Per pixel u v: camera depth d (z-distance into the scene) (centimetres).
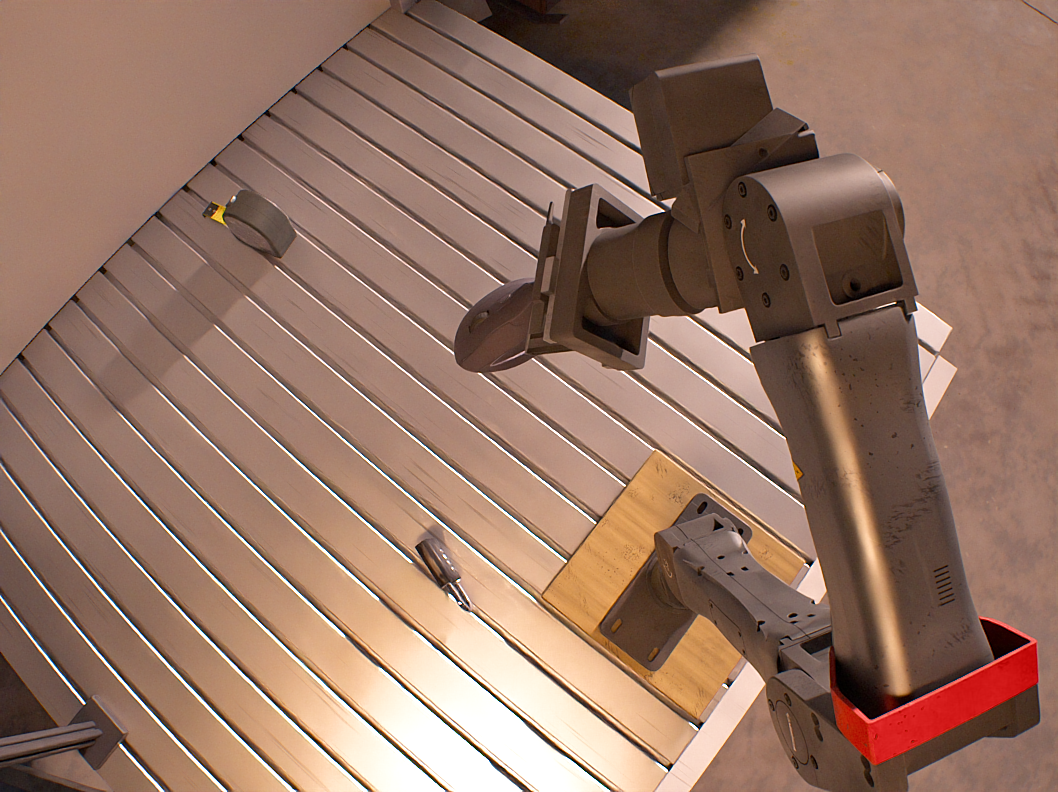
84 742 62.0
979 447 162.9
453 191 86.7
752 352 29.0
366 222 85.2
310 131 90.0
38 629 68.7
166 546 72.1
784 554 70.6
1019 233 183.7
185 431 76.4
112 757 64.6
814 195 25.0
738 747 141.2
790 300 26.0
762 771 139.5
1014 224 184.6
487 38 95.4
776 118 30.8
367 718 67.8
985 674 24.4
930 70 203.5
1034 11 216.1
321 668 68.3
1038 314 175.2
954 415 165.6
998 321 174.3
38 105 62.1
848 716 25.5
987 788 136.5
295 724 66.7
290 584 71.4
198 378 78.5
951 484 159.9
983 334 173.0
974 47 208.0
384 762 65.3
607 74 199.9
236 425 76.7
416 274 82.8
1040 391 167.8
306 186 88.5
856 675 27.0
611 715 67.0
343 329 80.5
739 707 67.4
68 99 64.8
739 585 46.7
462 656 68.8
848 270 25.8
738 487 74.6
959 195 187.5
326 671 68.2
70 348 79.8
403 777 64.9
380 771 65.0
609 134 90.8
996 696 24.6
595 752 65.8
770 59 202.9
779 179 25.6
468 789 64.6
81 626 70.1
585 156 89.2
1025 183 189.6
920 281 177.9
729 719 67.0
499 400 77.7
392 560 72.0
